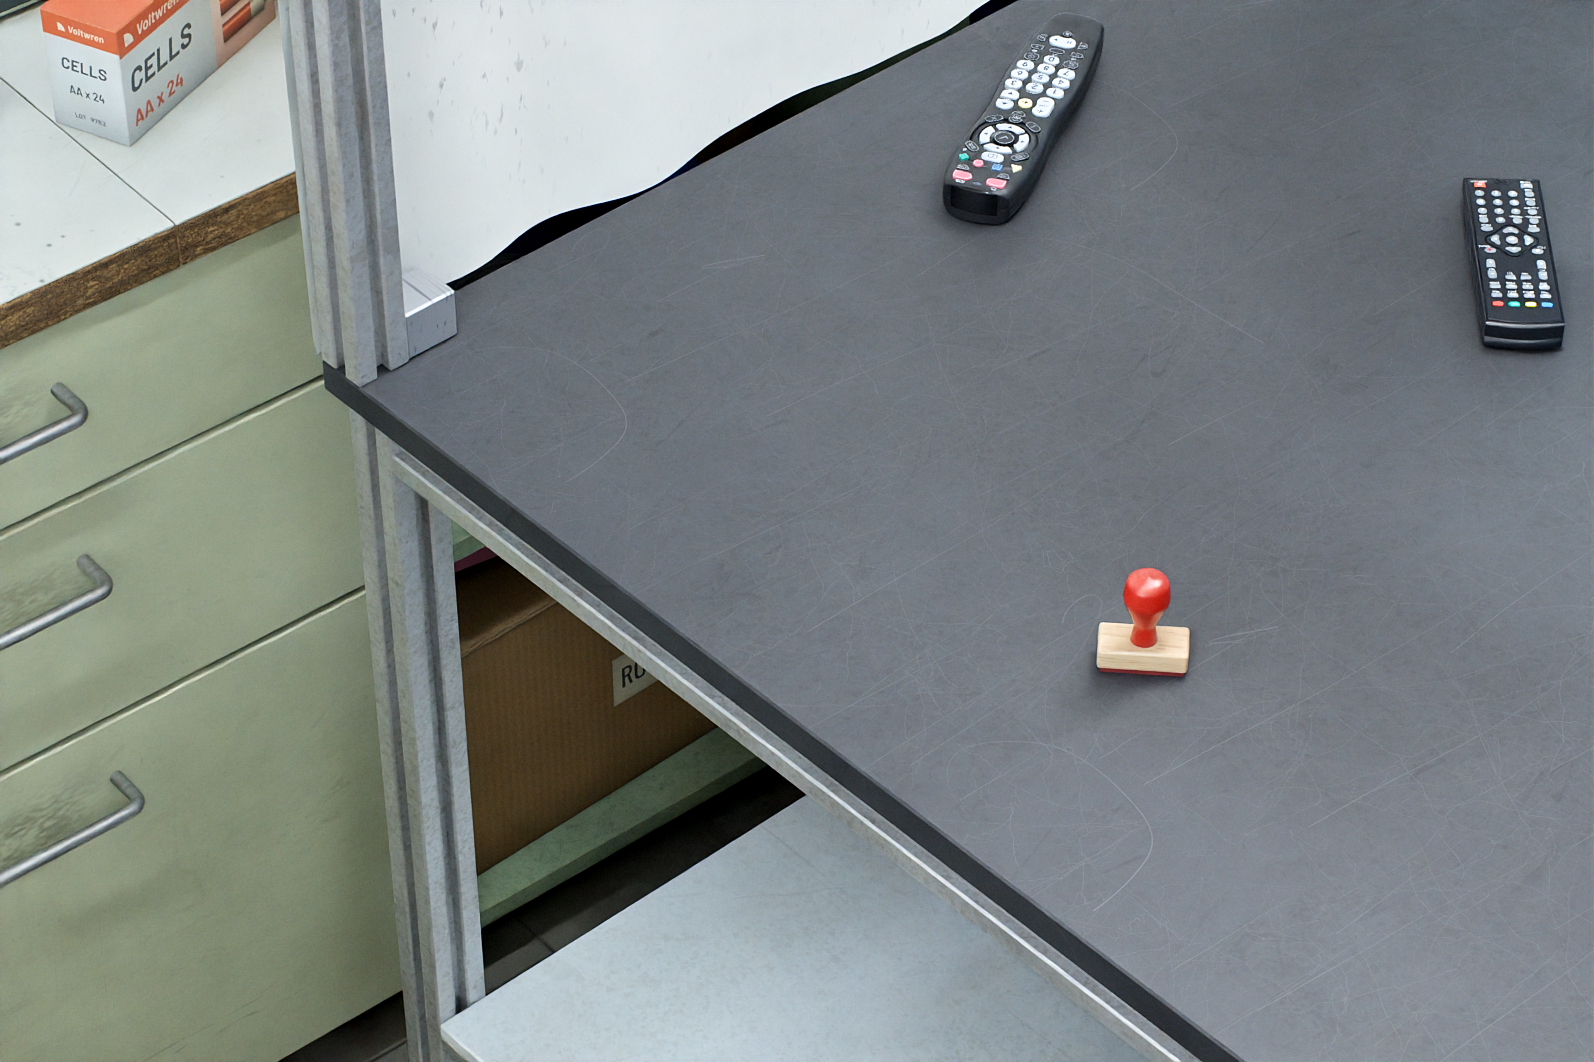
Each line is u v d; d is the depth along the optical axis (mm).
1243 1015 2173
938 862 2331
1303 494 2495
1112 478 2507
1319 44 2860
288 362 2747
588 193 2713
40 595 2708
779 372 2585
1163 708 2352
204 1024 3052
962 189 2689
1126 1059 2926
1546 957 2204
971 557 2452
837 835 3097
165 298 2642
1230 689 2364
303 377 2763
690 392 2571
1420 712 2349
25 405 2611
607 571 2443
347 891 3081
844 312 2632
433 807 2820
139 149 2665
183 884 2954
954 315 2629
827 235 2694
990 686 2367
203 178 2641
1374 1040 2159
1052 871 2254
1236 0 2902
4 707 2741
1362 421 2547
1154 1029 2234
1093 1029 2948
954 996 2973
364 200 2505
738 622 2409
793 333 2615
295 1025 3124
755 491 2498
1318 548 2457
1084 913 2230
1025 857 2262
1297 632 2401
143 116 2669
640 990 2978
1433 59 2846
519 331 2618
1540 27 2876
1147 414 2553
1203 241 2688
